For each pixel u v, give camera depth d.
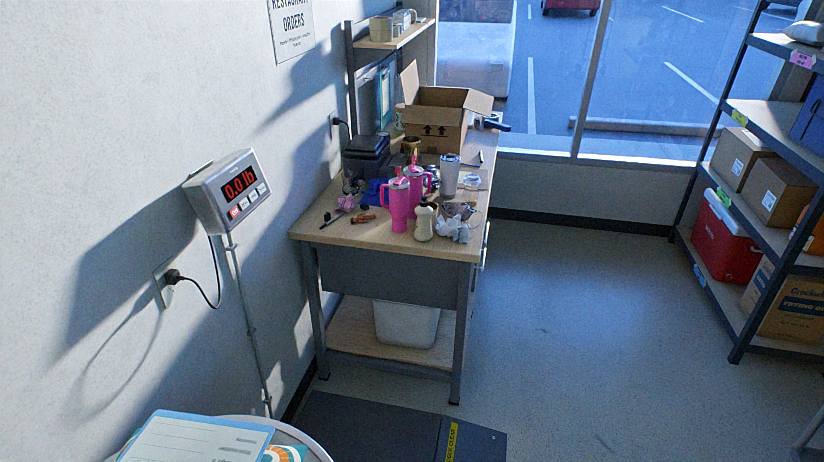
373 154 2.034
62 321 0.873
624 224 3.361
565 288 2.820
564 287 2.828
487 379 2.209
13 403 0.806
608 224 3.387
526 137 5.169
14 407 0.808
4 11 0.720
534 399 2.113
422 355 2.085
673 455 1.892
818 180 1.855
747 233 2.472
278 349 1.800
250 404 1.632
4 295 0.767
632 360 2.325
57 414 0.890
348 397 2.060
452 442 1.884
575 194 3.326
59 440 0.902
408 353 2.095
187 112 1.134
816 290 2.101
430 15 2.944
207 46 1.180
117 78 0.927
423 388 2.160
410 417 1.973
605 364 2.300
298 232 1.726
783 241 2.147
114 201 0.953
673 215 3.252
